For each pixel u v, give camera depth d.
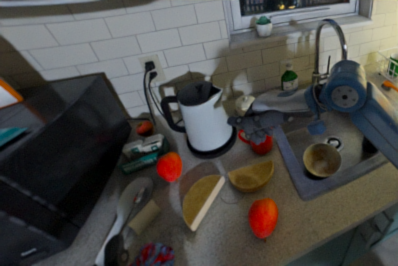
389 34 1.064
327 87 0.352
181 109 0.547
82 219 0.428
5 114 0.429
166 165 0.507
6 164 0.326
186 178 0.537
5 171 0.324
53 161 0.390
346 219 0.434
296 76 0.874
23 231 0.343
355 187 0.503
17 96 0.462
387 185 0.499
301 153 0.807
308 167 0.720
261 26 0.772
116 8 0.573
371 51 1.067
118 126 0.610
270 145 0.611
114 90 0.675
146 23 0.625
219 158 0.602
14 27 0.512
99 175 0.489
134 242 0.407
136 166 0.546
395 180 0.509
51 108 0.438
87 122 0.486
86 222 0.446
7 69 0.545
